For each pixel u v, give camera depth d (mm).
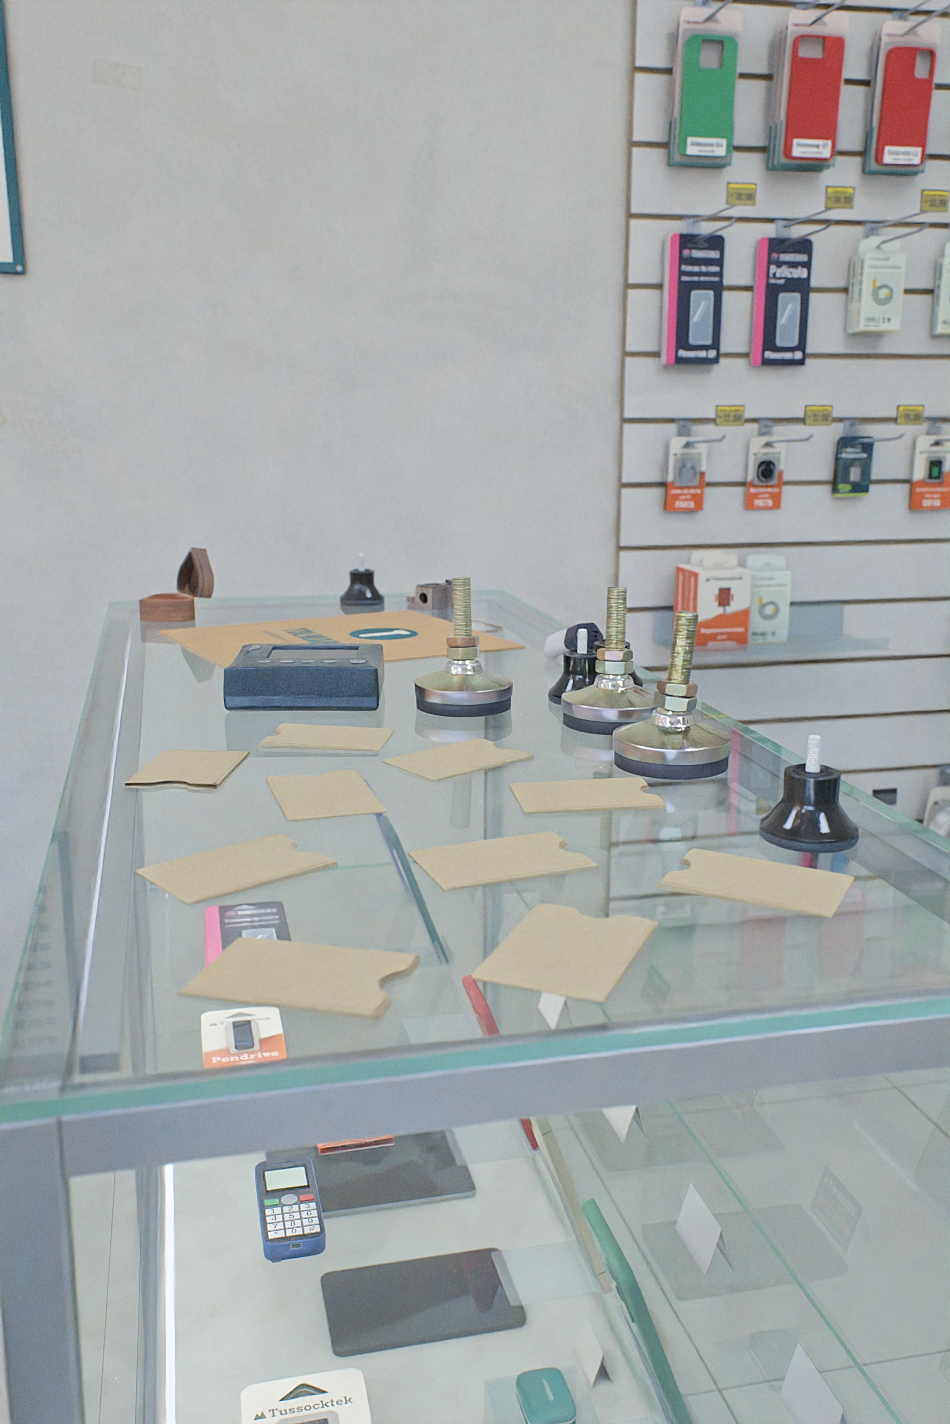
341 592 2011
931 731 2292
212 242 1854
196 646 1294
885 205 2054
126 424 1883
